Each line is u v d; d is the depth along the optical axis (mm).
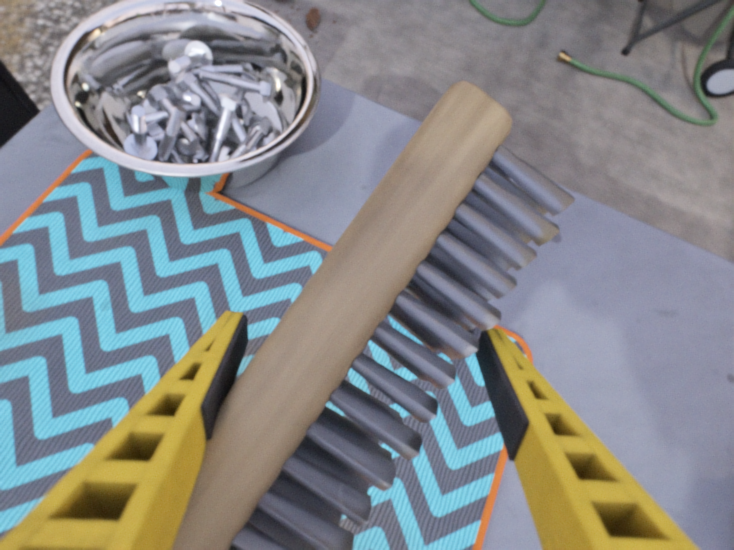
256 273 353
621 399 356
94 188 363
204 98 377
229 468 75
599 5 1808
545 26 1706
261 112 421
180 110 333
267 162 366
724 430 357
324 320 80
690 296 405
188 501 73
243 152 362
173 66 340
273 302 345
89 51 346
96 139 303
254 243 363
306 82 361
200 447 73
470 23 1653
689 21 1547
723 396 369
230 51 412
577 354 367
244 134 378
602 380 360
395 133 435
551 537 65
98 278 334
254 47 403
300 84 375
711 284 414
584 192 1400
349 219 389
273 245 364
